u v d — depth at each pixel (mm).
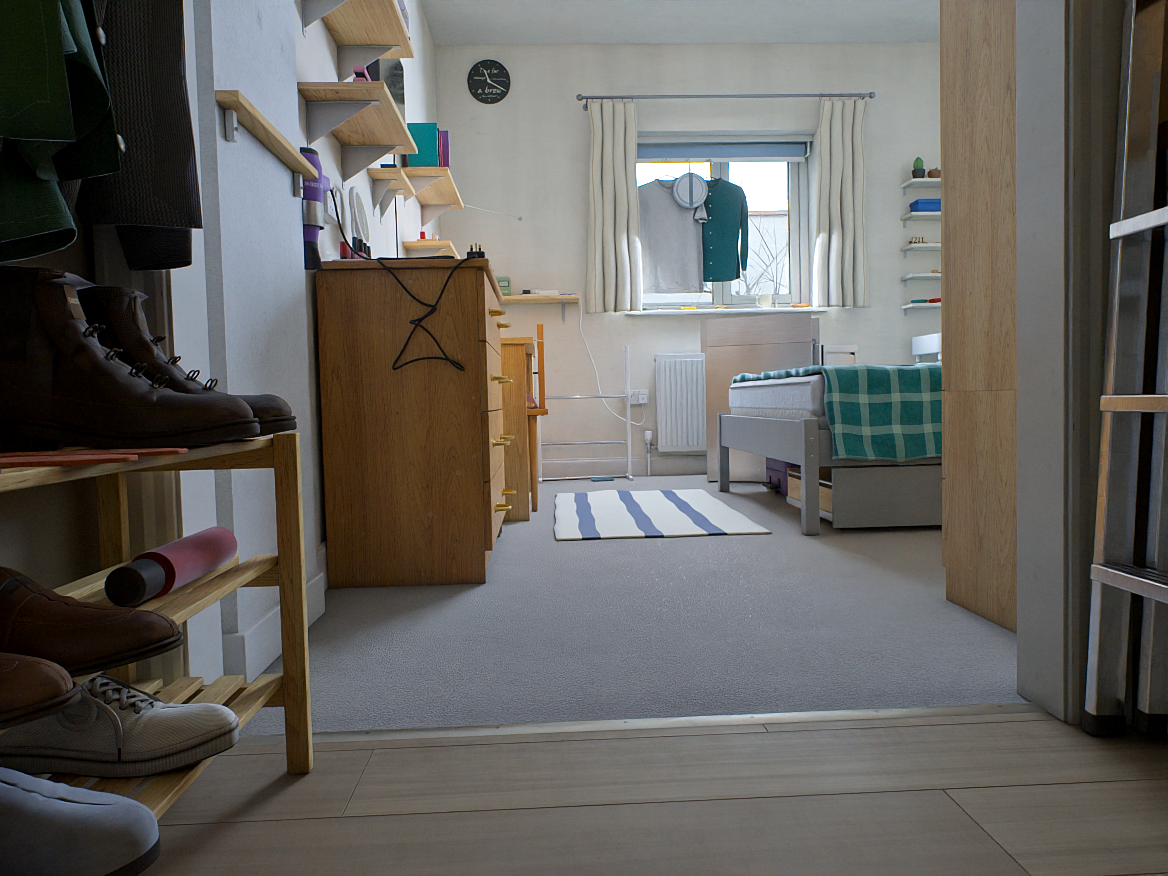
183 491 1144
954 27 1826
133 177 954
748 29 4928
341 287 2175
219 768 1123
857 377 2852
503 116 5075
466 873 858
